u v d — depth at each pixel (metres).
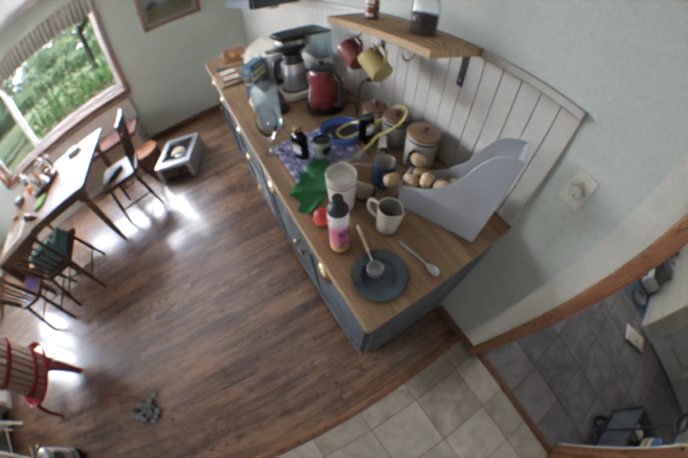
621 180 0.383
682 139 0.197
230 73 1.423
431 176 0.703
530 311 0.853
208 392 1.261
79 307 1.447
